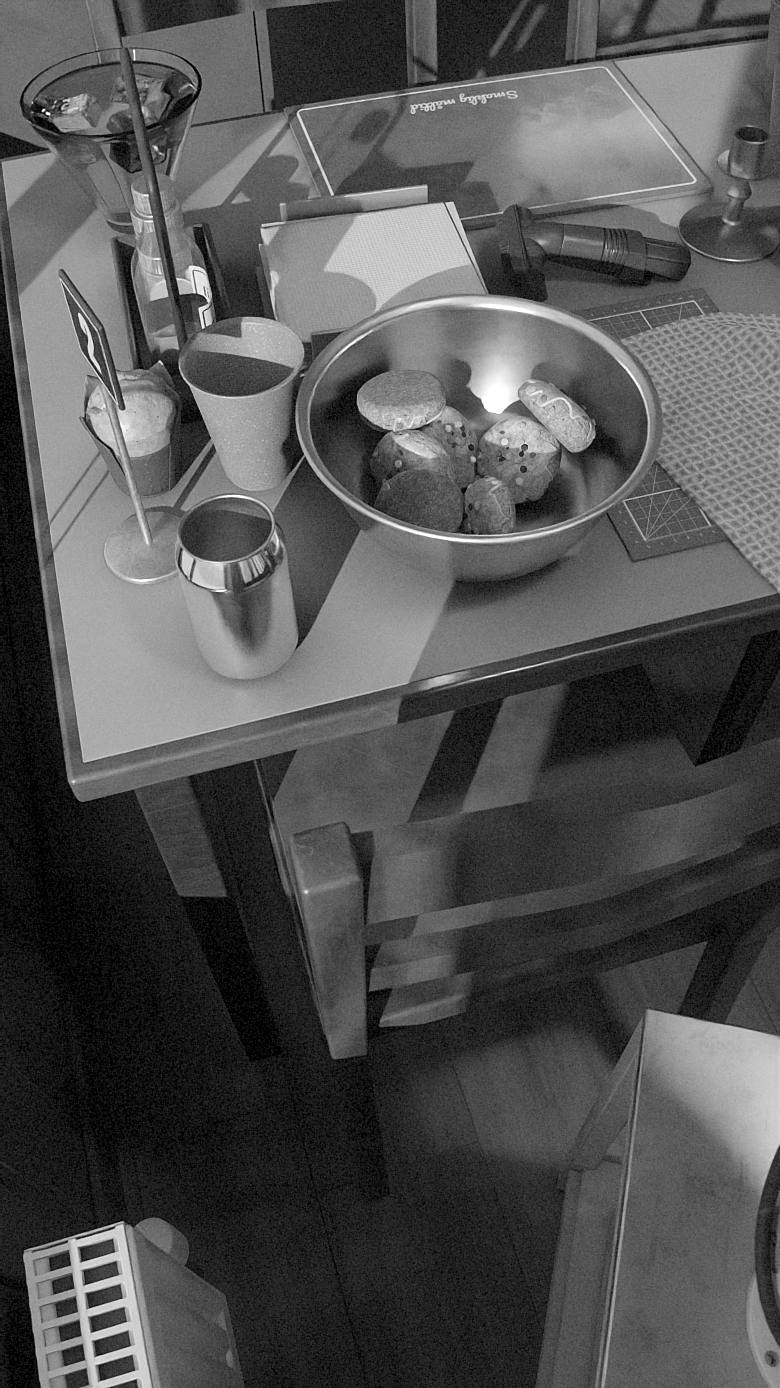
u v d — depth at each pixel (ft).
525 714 3.378
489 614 2.440
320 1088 4.237
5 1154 2.870
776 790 1.872
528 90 3.702
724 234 3.169
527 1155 4.081
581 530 2.290
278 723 2.294
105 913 4.663
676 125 3.591
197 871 2.884
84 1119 3.835
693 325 2.968
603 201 3.312
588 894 3.043
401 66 8.713
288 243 2.961
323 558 2.541
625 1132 4.119
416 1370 3.687
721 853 3.103
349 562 2.533
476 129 3.561
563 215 3.300
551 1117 4.157
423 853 1.729
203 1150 4.113
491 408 2.735
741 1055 2.456
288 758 3.307
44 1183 3.173
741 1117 2.380
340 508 2.629
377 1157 3.599
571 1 4.262
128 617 2.456
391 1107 4.192
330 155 3.486
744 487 2.623
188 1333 2.658
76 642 2.419
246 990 3.645
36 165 3.530
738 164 3.011
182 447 2.759
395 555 2.408
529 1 9.351
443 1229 3.942
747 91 3.718
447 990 2.979
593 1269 3.420
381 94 3.703
